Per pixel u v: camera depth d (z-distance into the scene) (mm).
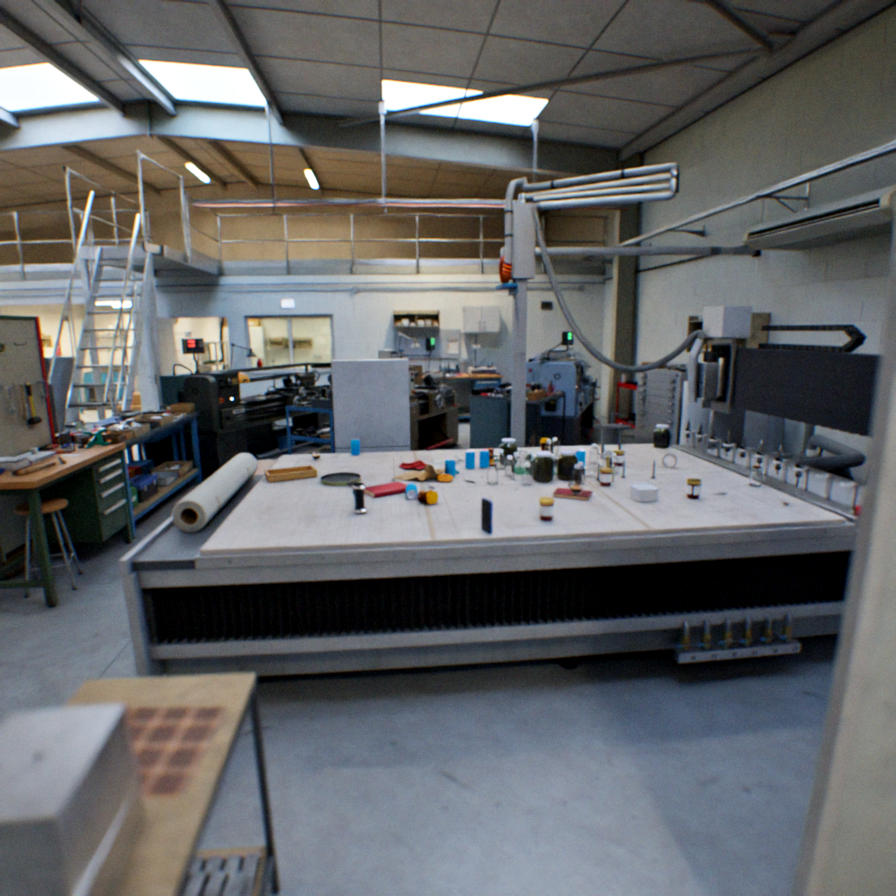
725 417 4628
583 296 11160
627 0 4893
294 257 14525
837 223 4469
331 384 4756
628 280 9681
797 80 5624
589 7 5083
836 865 1210
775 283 6166
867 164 4837
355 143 8837
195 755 1231
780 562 2698
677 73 6257
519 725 2453
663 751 2272
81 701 1415
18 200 13153
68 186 7462
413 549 2472
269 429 8525
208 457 6692
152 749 1247
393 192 14156
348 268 10632
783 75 5826
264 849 1658
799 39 5031
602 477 3309
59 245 13902
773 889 1659
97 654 3014
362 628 2592
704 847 1821
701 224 7607
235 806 2020
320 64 6815
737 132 6694
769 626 2711
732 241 6925
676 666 2866
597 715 2507
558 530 2599
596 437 9196
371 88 7485
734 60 5799
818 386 3481
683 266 8134
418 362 11107
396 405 4600
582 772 2173
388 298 10811
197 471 6447
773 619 2739
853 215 4254
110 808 931
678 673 2805
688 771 2159
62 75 7229
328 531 2622
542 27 5530
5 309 11146
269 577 2440
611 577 2658
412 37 5962
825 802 1148
